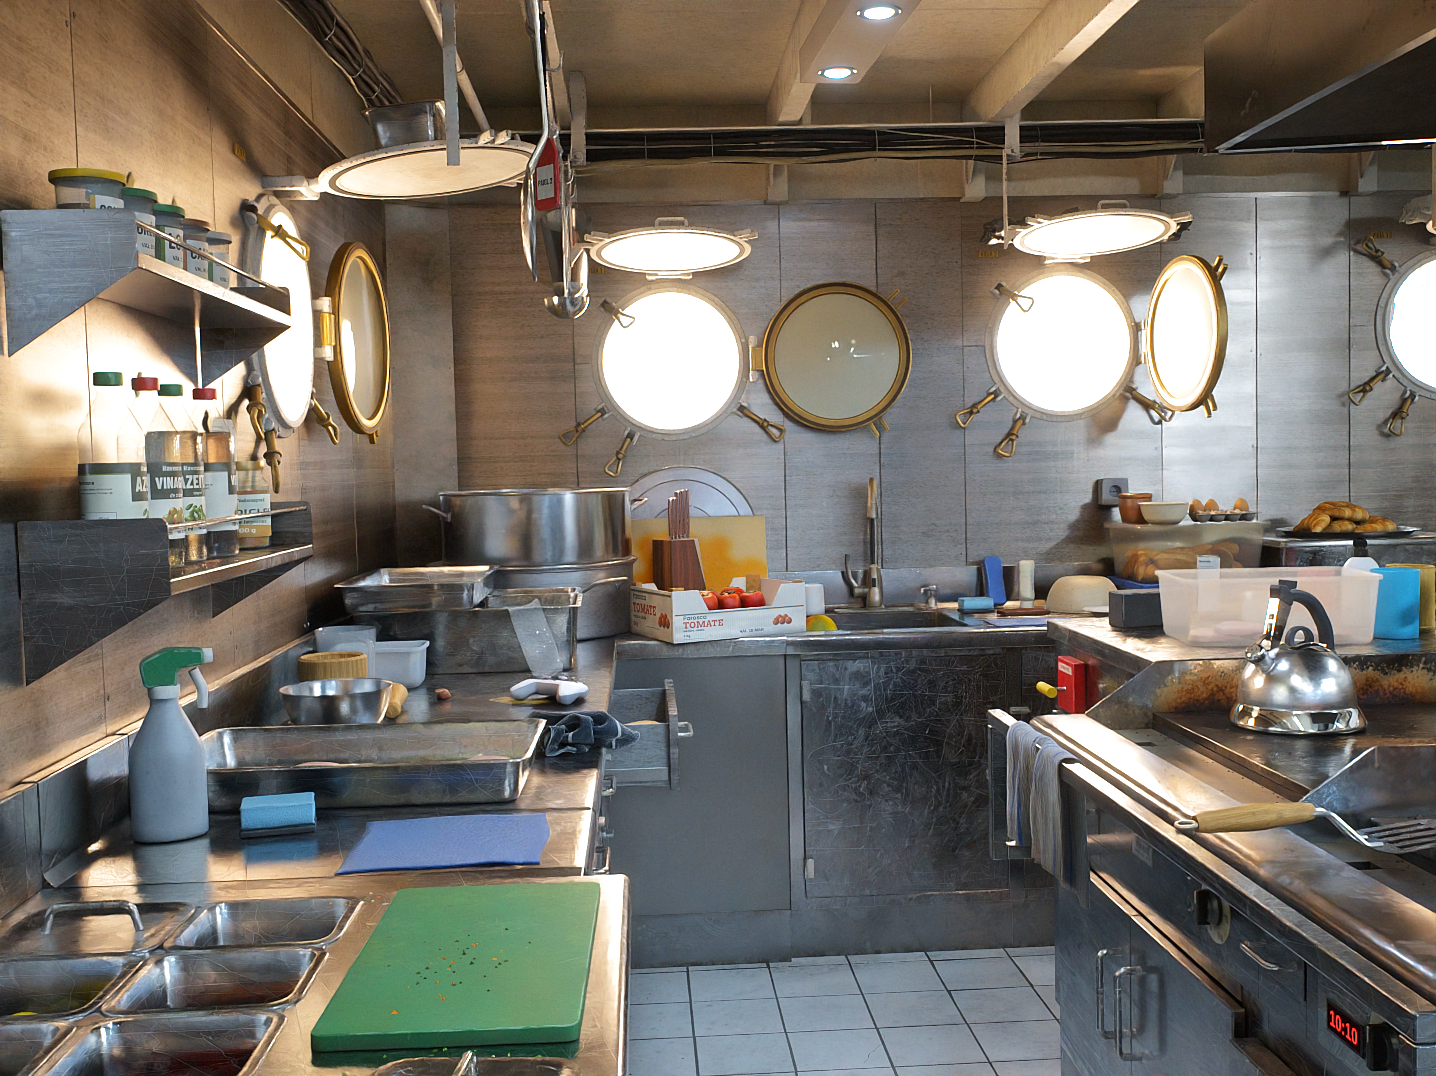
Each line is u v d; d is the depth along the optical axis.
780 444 4.379
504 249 4.298
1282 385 4.459
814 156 4.016
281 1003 1.256
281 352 3.055
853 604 4.401
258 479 2.693
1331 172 4.432
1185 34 3.705
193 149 2.348
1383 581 2.704
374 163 2.708
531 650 3.253
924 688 3.844
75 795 1.734
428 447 4.260
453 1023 1.170
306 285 3.038
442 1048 1.158
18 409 1.656
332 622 3.248
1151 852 2.084
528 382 4.324
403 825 1.879
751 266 4.344
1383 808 1.763
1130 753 2.170
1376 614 2.723
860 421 4.297
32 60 1.725
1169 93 4.277
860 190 4.351
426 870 1.670
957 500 4.420
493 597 3.533
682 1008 3.574
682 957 3.866
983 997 3.597
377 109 2.728
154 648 2.096
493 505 3.769
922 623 4.310
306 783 1.975
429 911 1.467
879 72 3.997
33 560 1.642
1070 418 4.415
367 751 2.268
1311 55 2.474
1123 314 4.391
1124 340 4.436
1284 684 2.284
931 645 3.812
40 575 1.644
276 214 2.842
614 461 4.352
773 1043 3.346
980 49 3.795
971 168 4.252
